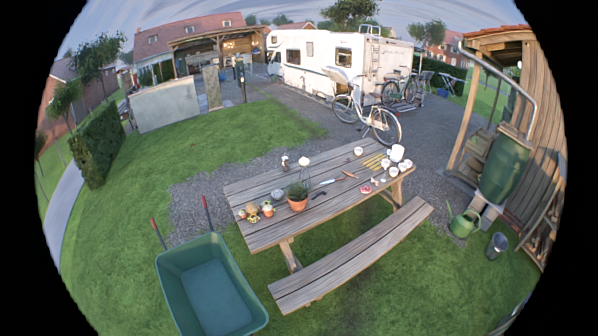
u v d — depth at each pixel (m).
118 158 3.583
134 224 2.111
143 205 2.420
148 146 3.966
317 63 5.710
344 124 4.448
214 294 1.228
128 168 3.232
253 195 1.601
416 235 2.009
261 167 3.190
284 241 1.336
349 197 1.557
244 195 1.601
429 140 3.852
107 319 0.875
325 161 1.970
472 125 4.709
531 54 0.873
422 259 1.740
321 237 2.109
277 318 1.377
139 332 0.960
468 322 0.983
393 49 4.493
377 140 3.837
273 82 7.972
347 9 20.483
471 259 1.576
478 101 7.474
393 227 1.630
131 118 5.861
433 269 1.603
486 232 1.813
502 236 1.472
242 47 14.363
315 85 6.200
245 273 1.746
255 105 5.681
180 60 11.926
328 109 5.237
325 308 1.450
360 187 1.646
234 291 1.273
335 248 1.979
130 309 1.141
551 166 0.996
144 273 1.559
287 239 1.339
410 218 1.691
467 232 1.770
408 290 1.486
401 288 1.519
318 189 1.647
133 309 1.156
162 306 1.301
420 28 29.106
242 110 5.358
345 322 1.322
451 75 7.445
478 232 1.850
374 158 1.985
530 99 1.072
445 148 3.577
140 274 1.535
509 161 1.389
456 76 7.205
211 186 2.821
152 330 1.043
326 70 4.737
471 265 1.514
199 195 2.659
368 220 2.266
